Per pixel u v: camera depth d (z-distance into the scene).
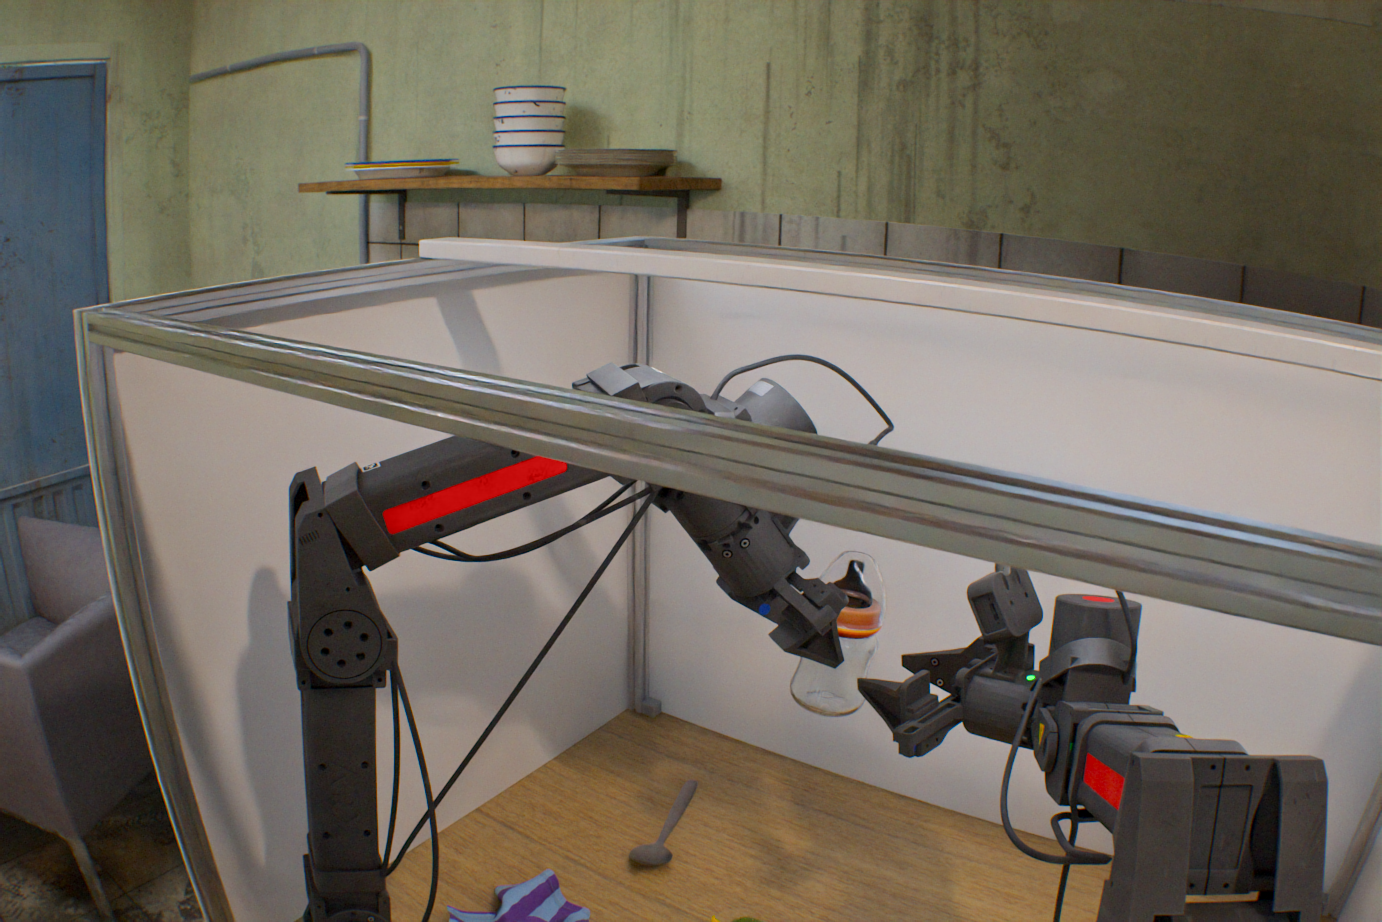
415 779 0.904
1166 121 1.298
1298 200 1.212
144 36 2.459
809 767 1.090
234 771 0.715
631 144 1.827
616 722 1.179
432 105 2.087
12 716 1.529
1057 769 0.536
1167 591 0.220
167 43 2.537
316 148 2.345
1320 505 0.724
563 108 1.773
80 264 2.498
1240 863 0.318
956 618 0.953
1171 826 0.311
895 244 1.585
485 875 0.884
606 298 1.034
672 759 1.103
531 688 1.039
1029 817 0.948
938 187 1.528
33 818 1.618
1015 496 0.239
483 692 0.973
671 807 1.012
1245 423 0.752
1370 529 0.699
